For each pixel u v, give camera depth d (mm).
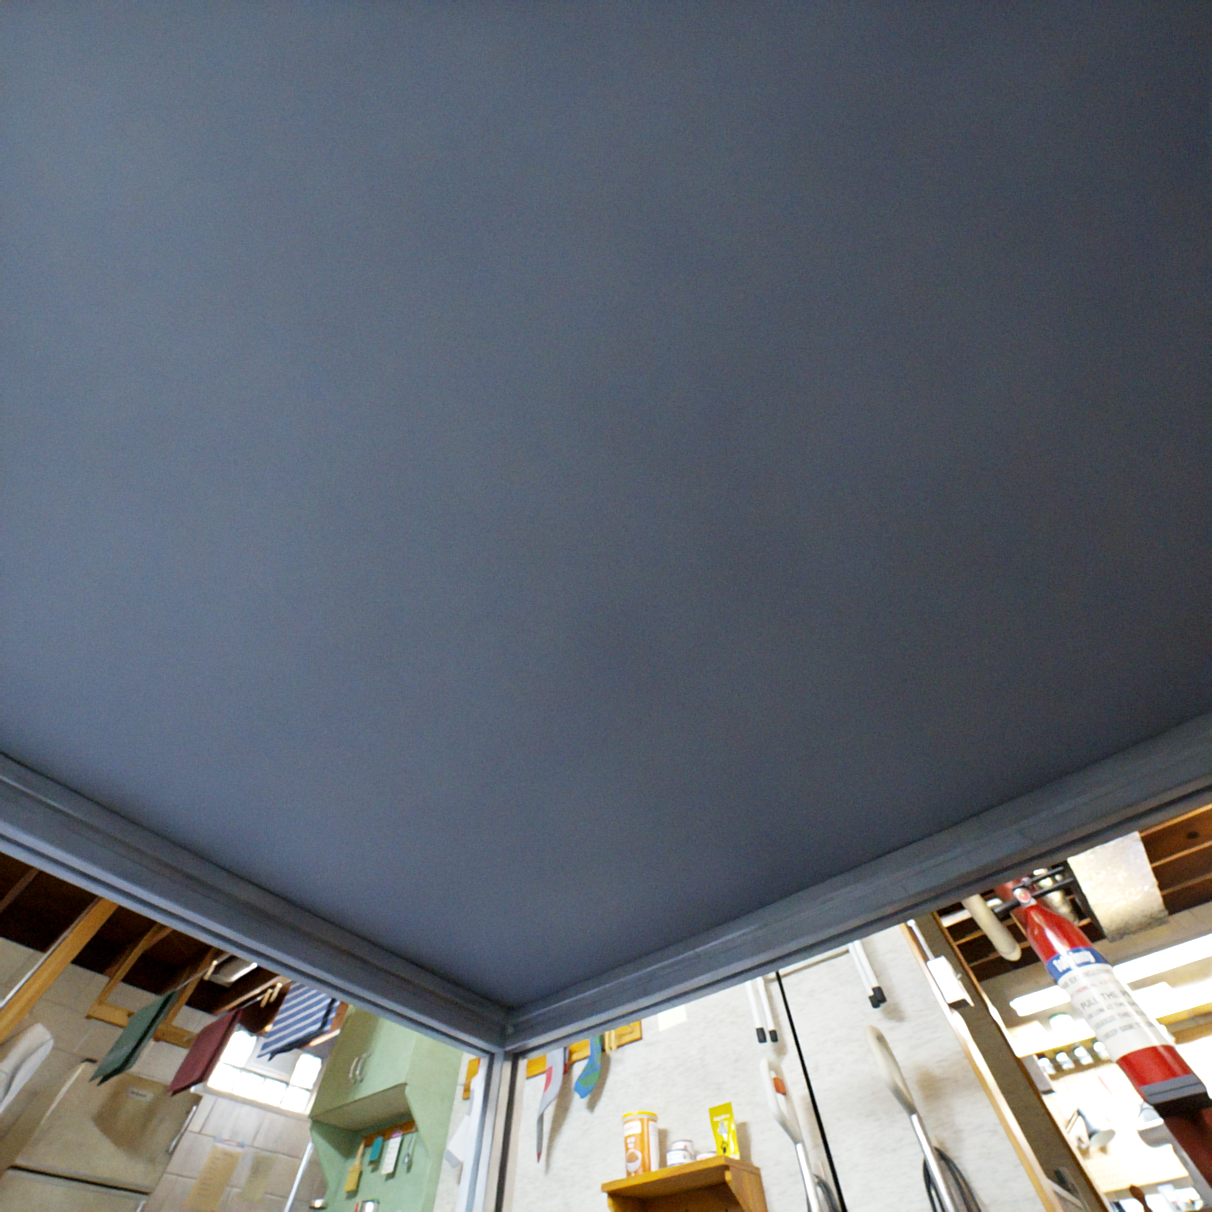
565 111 215
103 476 292
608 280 248
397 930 555
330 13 198
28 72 203
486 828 464
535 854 486
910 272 248
